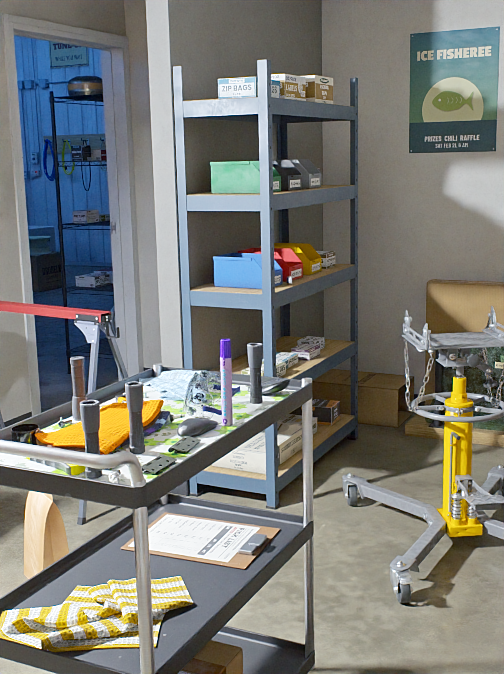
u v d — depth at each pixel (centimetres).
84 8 490.6
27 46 1180.4
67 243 1215.4
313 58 466.6
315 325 494.1
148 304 555.8
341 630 266.8
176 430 183.5
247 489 363.4
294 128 450.5
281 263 374.3
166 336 365.3
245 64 397.5
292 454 386.7
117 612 177.3
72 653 165.8
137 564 149.6
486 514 349.5
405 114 463.1
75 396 191.3
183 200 351.0
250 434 182.4
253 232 416.0
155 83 345.6
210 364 386.5
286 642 229.6
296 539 208.8
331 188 392.5
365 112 472.3
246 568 198.3
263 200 335.8
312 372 386.6
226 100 335.2
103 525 347.4
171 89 343.2
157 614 177.0
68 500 373.8
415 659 250.6
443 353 319.1
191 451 170.2
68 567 200.8
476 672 243.8
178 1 343.6
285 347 426.2
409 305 481.4
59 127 1185.3
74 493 152.3
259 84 327.8
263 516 225.4
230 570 197.5
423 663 248.6
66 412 197.9
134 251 548.1
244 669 221.0
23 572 309.3
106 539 214.9
